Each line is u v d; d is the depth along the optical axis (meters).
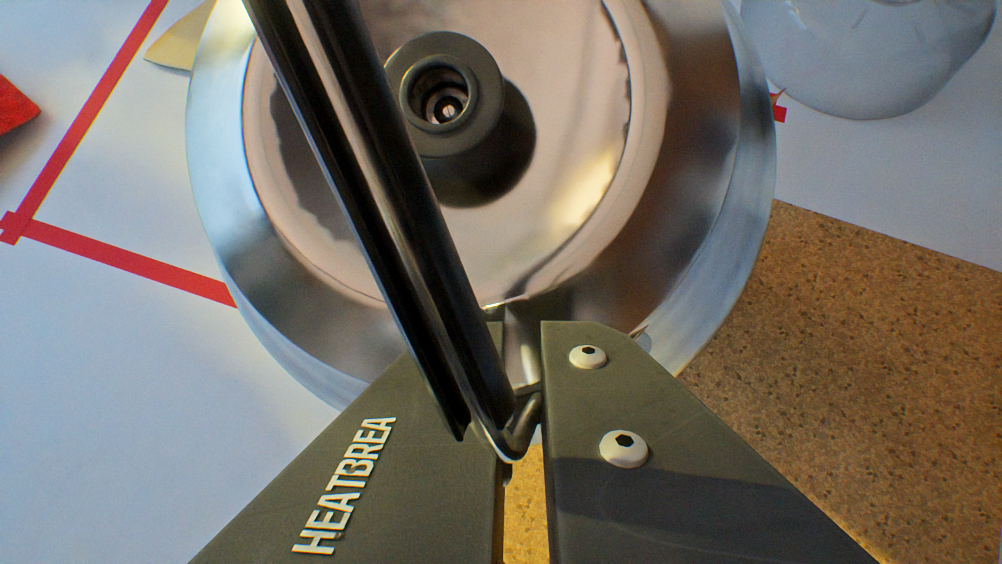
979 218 0.446
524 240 0.113
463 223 0.118
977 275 0.426
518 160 0.120
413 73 0.110
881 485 0.379
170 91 0.488
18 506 0.380
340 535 0.055
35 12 0.516
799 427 0.391
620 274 0.110
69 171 0.463
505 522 0.372
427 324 0.052
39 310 0.425
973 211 0.448
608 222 0.109
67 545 0.373
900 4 0.515
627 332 0.114
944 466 0.382
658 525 0.055
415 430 0.070
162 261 0.437
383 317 0.113
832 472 0.381
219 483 0.385
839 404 0.396
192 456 0.390
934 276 0.426
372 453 0.066
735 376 0.402
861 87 0.486
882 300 0.420
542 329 0.093
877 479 0.380
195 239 0.443
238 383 0.406
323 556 0.053
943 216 0.447
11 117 0.461
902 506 0.374
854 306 0.419
